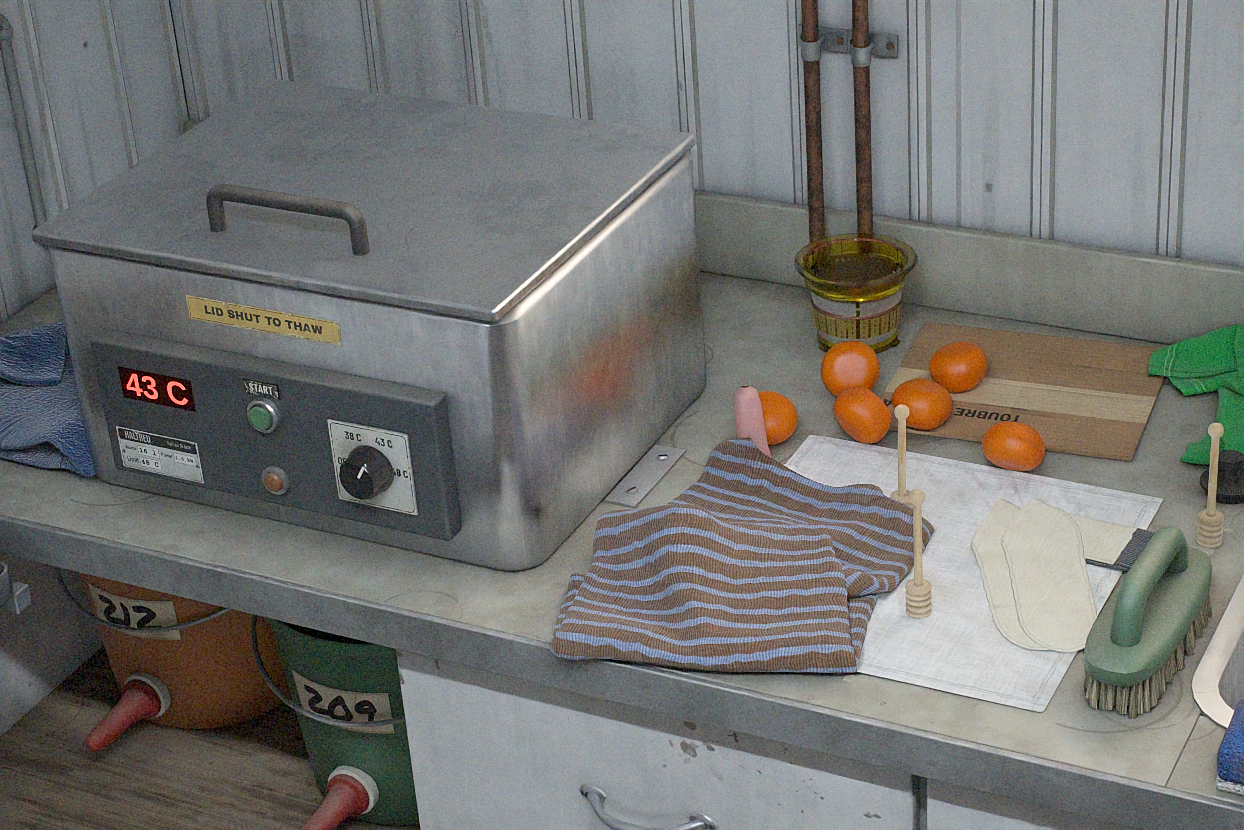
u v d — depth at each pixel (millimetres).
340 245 1988
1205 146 2177
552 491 1996
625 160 2099
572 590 1955
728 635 1852
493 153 2132
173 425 2064
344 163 2136
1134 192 2230
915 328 2327
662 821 1978
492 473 1954
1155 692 1775
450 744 2050
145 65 2627
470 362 1909
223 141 2199
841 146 2347
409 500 1976
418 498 1973
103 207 2089
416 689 2037
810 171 2322
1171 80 2157
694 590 1883
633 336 2086
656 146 2121
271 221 2039
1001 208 2300
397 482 1972
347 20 2547
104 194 2113
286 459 2021
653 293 2107
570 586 1960
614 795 1989
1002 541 1972
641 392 2119
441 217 2022
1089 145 2228
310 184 2101
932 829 1851
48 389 2298
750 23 2329
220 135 2212
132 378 2059
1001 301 2321
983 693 1809
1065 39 2190
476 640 1939
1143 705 1776
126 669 2521
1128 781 1712
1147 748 1742
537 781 2023
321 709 2313
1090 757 1737
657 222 2091
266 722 2541
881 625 1895
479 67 2493
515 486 1959
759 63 2346
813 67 2270
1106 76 2189
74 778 2480
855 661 1834
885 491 2068
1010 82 2235
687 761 1933
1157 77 2167
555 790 2018
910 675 1835
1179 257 2239
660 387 2153
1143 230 2243
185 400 2042
